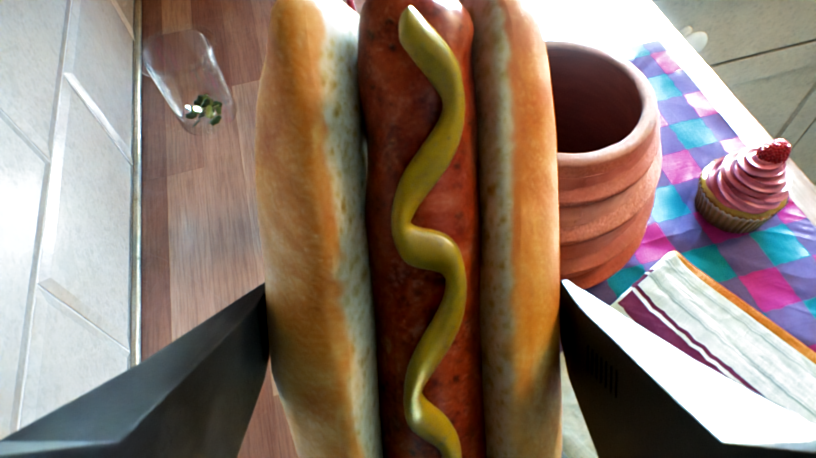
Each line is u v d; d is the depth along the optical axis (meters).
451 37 0.094
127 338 0.424
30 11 0.407
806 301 0.413
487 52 0.099
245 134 0.553
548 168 0.106
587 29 0.603
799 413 0.359
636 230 0.389
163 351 0.094
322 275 0.100
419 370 0.099
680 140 0.507
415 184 0.094
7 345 0.287
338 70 0.099
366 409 0.106
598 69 0.386
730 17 0.767
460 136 0.094
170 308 0.450
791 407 0.361
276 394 0.404
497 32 0.098
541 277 0.106
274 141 0.100
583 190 0.336
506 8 0.097
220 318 0.106
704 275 0.429
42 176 0.364
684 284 0.418
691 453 0.076
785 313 0.410
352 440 0.104
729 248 0.443
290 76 0.095
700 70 0.556
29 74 0.382
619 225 0.359
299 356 0.106
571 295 0.115
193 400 0.089
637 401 0.089
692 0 0.723
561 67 0.400
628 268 0.439
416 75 0.094
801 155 1.160
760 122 1.022
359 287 0.104
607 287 0.431
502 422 0.108
